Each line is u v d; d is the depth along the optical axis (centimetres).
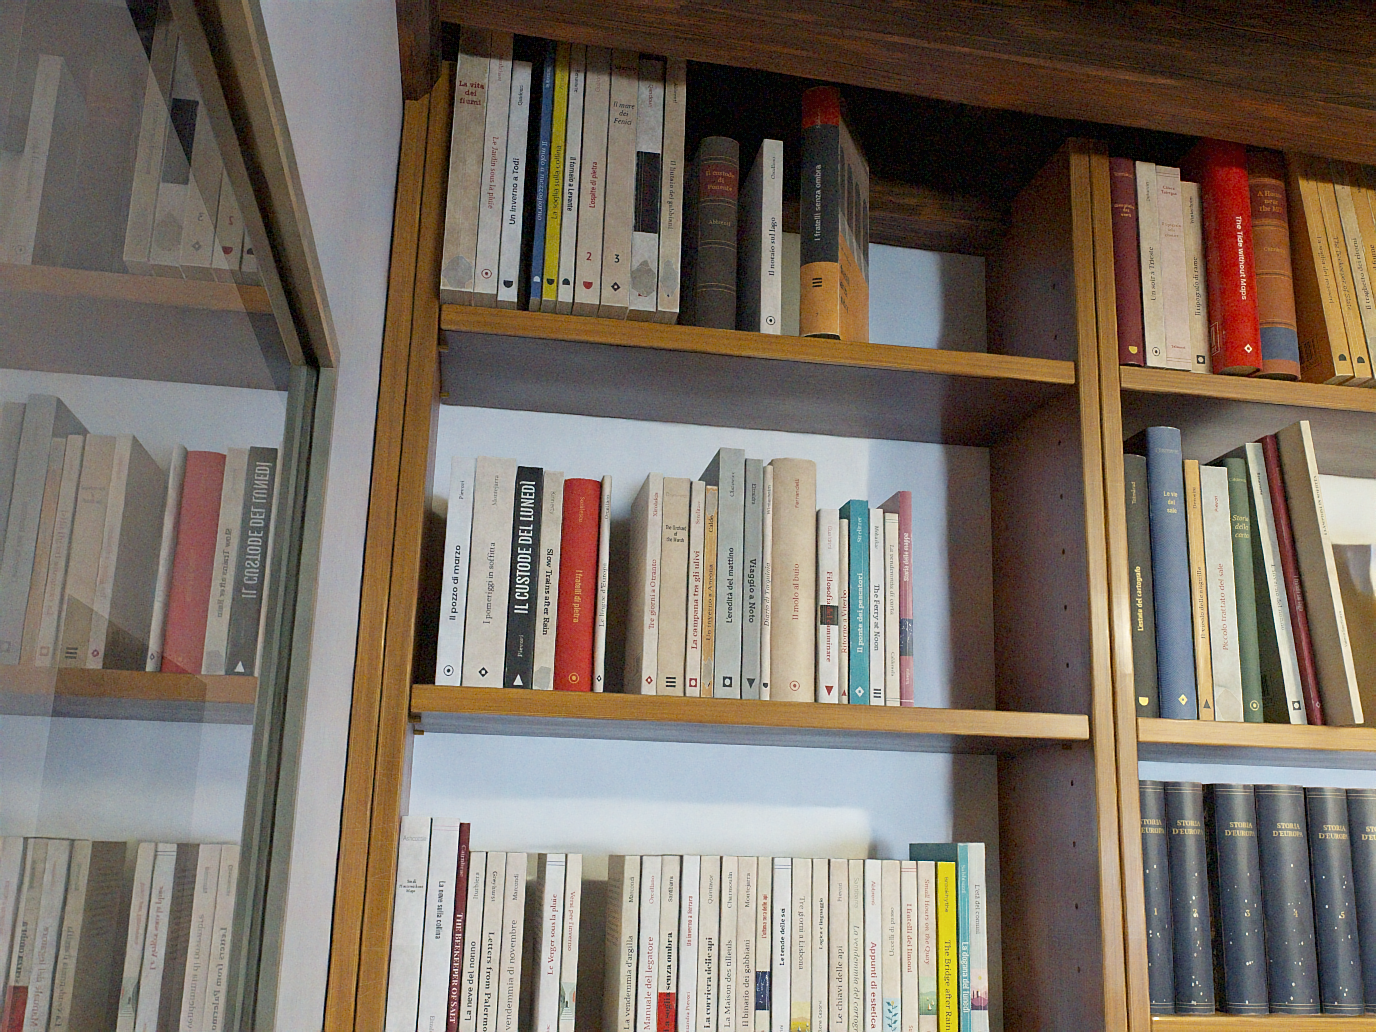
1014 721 110.6
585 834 122.6
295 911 74.9
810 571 112.8
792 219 136.8
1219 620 118.0
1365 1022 110.0
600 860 122.3
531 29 107.2
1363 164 127.0
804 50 108.1
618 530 129.6
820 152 118.5
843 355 115.3
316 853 84.3
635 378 120.5
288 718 47.6
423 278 109.8
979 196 136.6
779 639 110.9
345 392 82.9
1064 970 113.6
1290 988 111.3
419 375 107.9
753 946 104.8
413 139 112.4
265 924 45.9
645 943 103.0
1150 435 121.2
